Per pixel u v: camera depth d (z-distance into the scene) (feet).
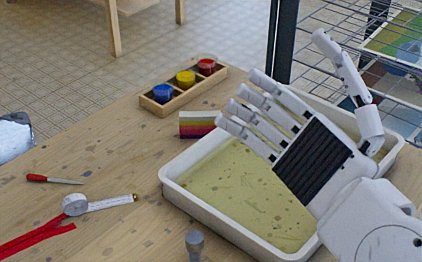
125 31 10.178
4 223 3.129
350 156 1.622
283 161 1.769
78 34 10.077
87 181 3.408
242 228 2.850
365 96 1.611
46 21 10.488
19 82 8.786
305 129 1.730
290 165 1.742
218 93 4.189
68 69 9.106
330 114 3.750
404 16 5.806
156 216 3.176
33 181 3.406
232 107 1.791
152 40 9.907
